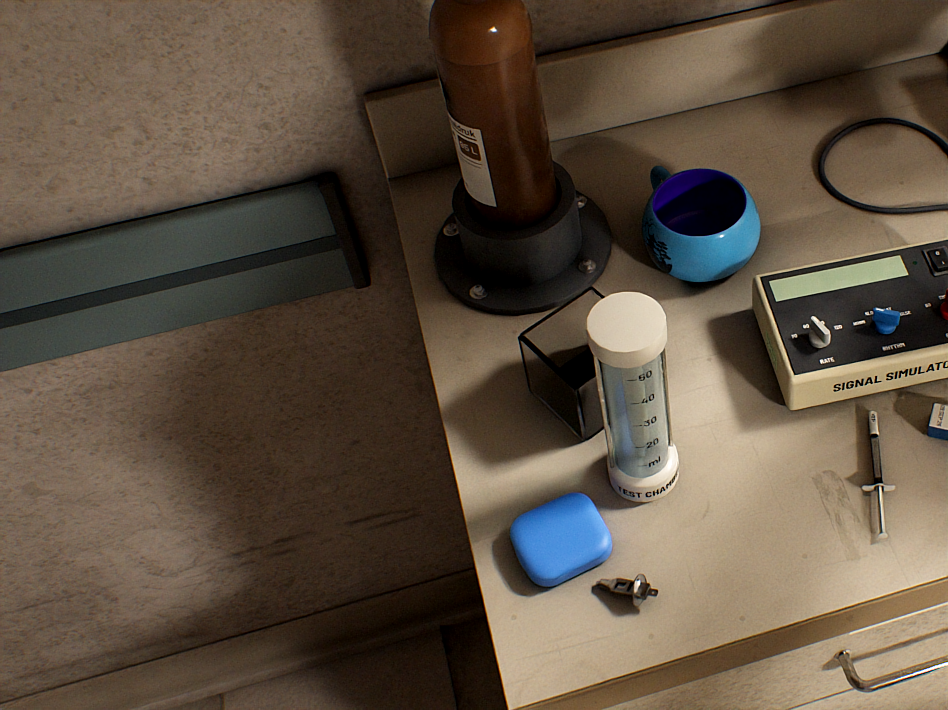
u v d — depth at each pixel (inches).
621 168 52.26
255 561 69.24
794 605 39.94
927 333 44.09
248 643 74.55
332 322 58.09
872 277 45.71
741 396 44.99
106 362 55.70
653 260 47.95
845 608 39.86
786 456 43.39
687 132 53.52
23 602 65.78
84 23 44.20
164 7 44.67
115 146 48.08
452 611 78.68
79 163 48.13
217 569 68.73
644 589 39.69
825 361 43.41
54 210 49.30
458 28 40.30
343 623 76.07
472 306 47.76
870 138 53.07
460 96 42.17
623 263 49.02
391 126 50.22
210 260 52.24
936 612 43.86
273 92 48.47
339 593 73.86
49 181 48.30
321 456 64.61
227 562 68.55
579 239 48.83
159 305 53.14
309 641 76.36
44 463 59.00
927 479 42.71
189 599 69.90
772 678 43.68
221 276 52.99
